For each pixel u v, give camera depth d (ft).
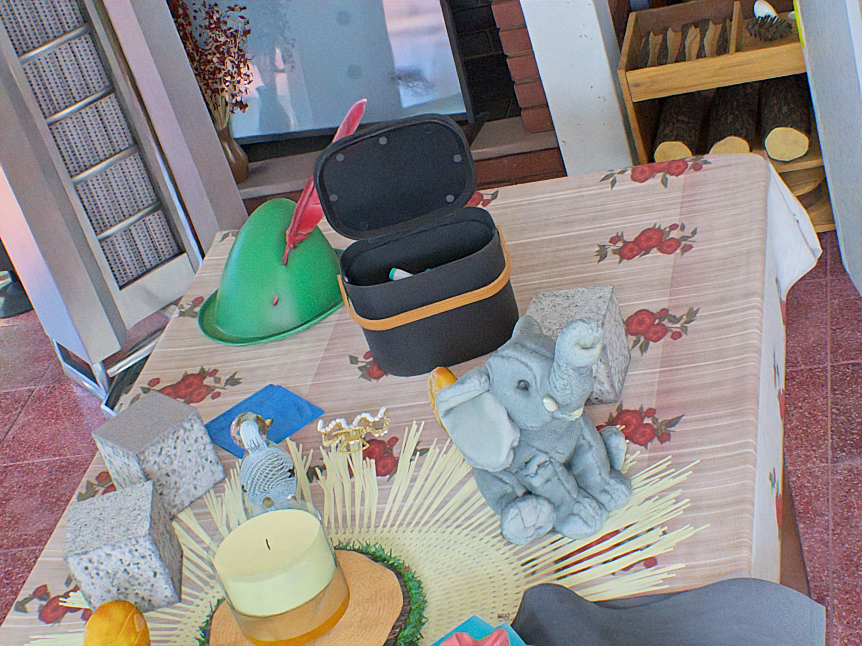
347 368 7.348
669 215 7.688
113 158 12.488
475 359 7.128
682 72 11.468
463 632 5.274
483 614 5.770
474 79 14.600
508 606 5.769
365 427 6.872
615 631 5.453
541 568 5.895
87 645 5.803
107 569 6.169
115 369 12.641
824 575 9.147
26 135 11.735
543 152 13.345
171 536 6.424
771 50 11.270
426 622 5.813
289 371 7.460
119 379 12.734
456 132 7.115
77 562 6.141
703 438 6.251
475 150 13.441
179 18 14.826
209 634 5.930
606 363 6.487
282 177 14.004
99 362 12.550
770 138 11.652
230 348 7.772
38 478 12.160
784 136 11.629
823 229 11.936
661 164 8.083
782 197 7.787
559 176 13.438
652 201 7.838
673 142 11.803
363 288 6.910
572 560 5.877
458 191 7.257
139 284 12.816
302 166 14.077
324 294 7.808
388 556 6.052
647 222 7.690
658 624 5.473
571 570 5.835
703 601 5.487
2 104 11.574
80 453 12.287
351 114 7.694
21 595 6.582
